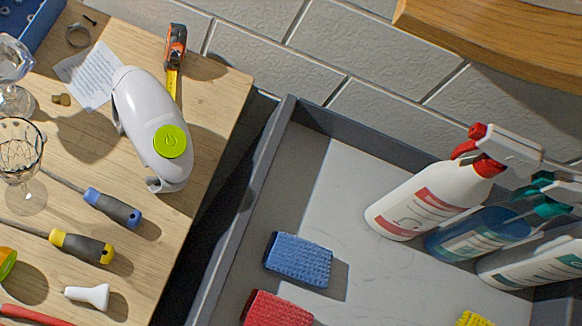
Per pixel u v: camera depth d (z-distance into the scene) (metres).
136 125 0.721
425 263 0.850
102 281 0.769
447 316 0.822
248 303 0.785
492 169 0.632
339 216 0.864
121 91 0.739
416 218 0.770
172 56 0.866
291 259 0.798
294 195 0.870
